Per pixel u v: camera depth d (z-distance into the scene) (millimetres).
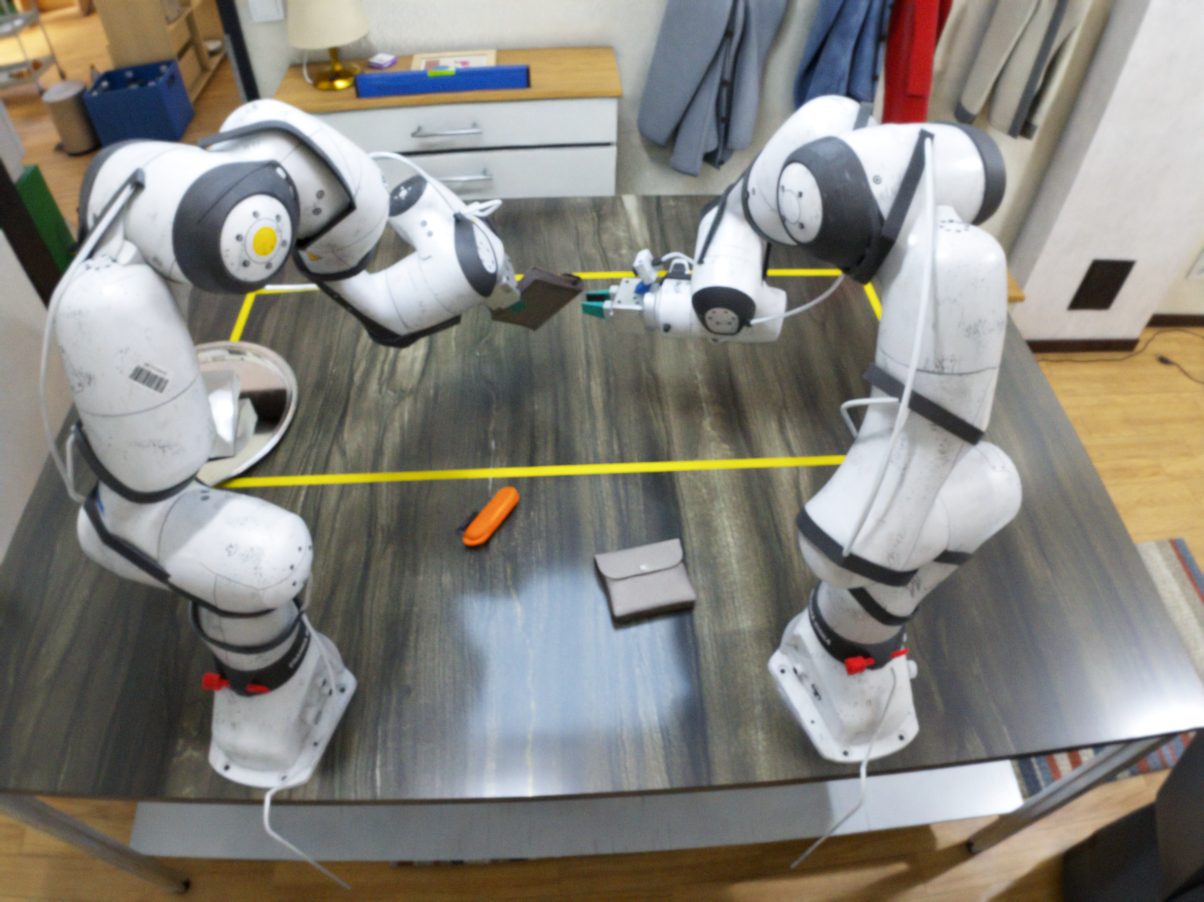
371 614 1078
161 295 585
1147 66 1811
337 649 1044
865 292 1542
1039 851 1614
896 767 950
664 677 1028
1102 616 1084
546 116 1762
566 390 1354
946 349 625
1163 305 2710
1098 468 2326
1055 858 1602
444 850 1418
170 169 559
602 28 1835
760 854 1630
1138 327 2599
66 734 948
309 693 937
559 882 1591
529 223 1670
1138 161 2050
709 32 1684
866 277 654
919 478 693
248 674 871
